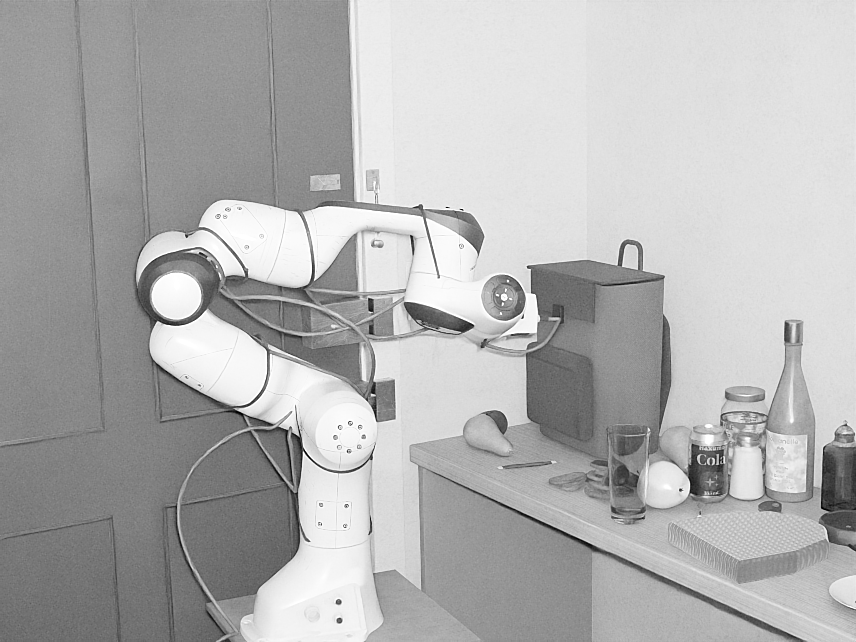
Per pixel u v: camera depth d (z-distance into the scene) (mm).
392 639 2091
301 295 2542
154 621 2483
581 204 2846
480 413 2790
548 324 2653
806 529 2043
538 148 2769
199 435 2476
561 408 2579
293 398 2094
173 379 2434
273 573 2597
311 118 2501
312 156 2513
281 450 2567
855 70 2204
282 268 1962
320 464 2029
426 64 2607
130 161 2336
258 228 1945
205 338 1983
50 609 2376
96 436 2375
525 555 2856
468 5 2636
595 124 2798
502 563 2827
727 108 2466
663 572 2053
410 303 2045
